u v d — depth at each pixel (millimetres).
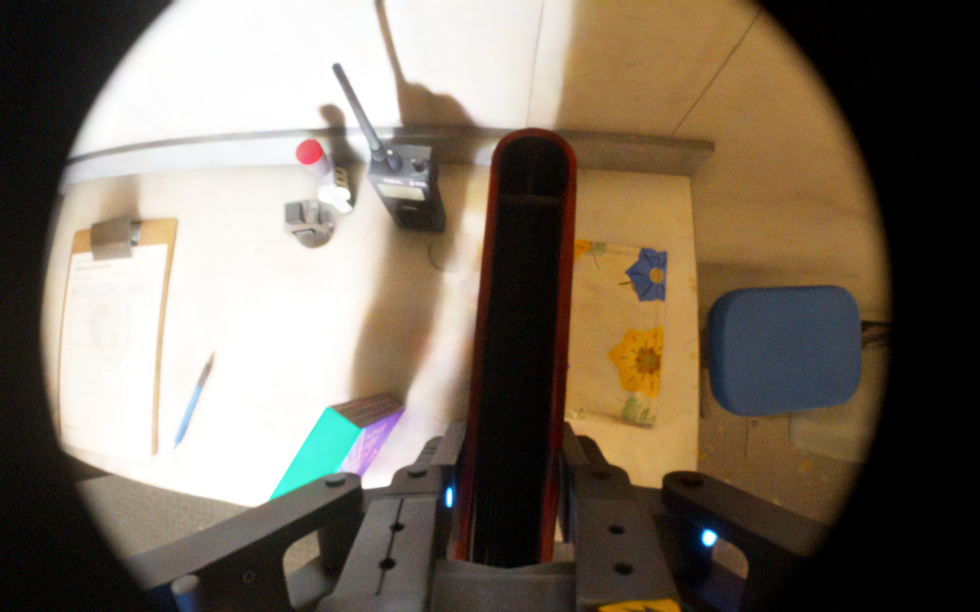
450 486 95
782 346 657
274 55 314
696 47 274
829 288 644
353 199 473
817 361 651
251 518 68
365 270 458
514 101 369
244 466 430
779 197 495
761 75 287
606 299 434
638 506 59
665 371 418
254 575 59
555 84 340
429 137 416
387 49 309
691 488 72
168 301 469
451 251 455
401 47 306
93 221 499
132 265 477
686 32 261
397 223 447
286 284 461
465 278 449
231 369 449
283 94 368
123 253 476
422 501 66
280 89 360
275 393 441
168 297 469
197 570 51
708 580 68
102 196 505
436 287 449
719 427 1332
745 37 251
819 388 643
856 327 636
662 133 395
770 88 299
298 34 290
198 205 487
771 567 50
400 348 440
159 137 439
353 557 50
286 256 467
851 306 639
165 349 459
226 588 55
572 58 306
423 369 435
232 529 64
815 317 653
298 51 310
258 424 437
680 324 425
